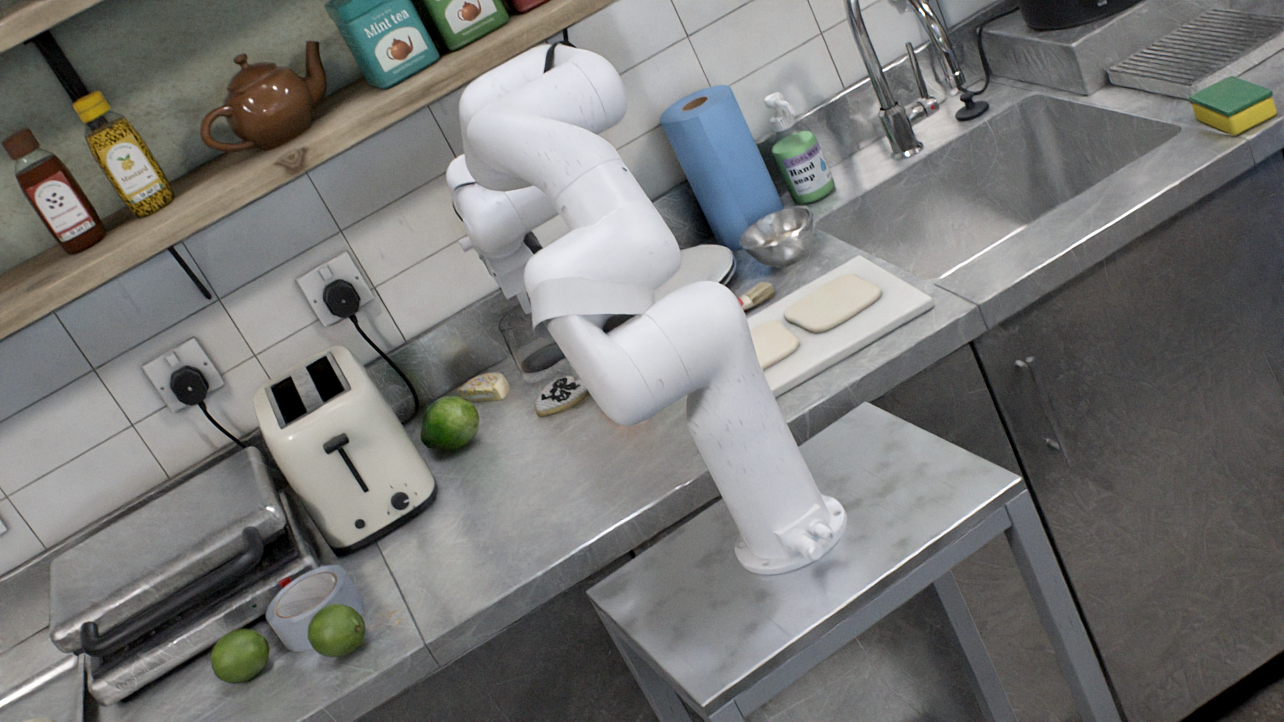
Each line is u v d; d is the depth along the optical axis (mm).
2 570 2278
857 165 2486
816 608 1573
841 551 1638
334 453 2028
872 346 1956
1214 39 2240
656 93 2403
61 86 2126
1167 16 2332
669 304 1559
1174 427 2120
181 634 1985
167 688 1988
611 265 1552
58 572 2083
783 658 1546
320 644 1835
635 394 1530
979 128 2422
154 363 2253
